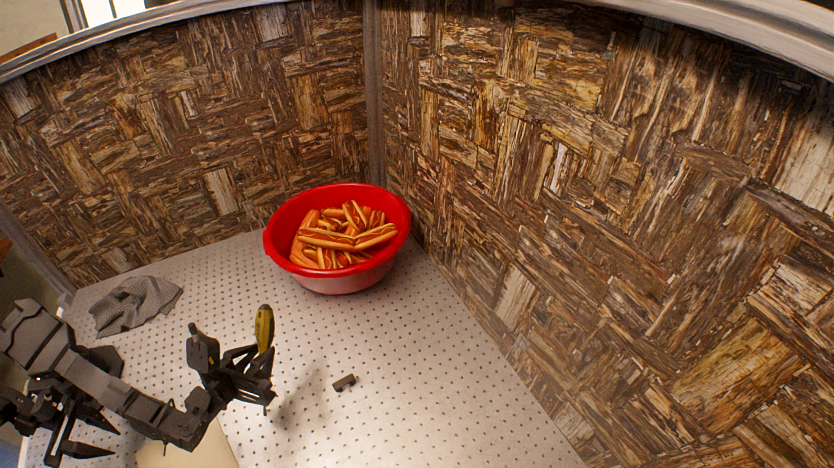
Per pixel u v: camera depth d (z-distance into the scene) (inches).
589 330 16.25
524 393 24.00
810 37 3.73
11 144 15.90
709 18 5.71
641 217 11.65
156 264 32.41
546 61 13.34
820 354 5.63
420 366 25.52
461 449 20.37
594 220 14.07
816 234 5.54
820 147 4.90
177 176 28.50
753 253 7.62
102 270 28.89
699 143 8.48
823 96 4.40
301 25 25.65
